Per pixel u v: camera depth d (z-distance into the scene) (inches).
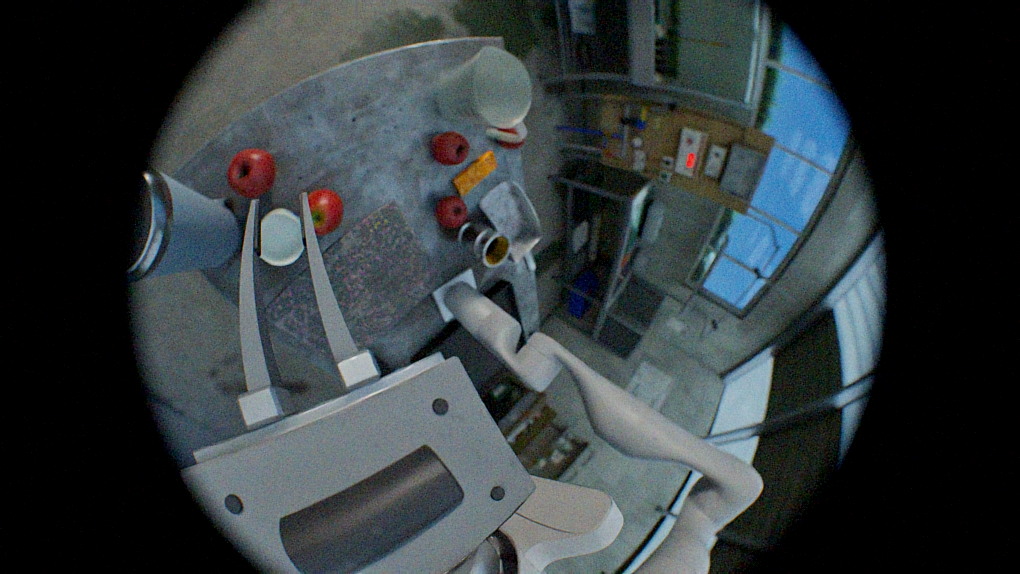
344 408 2.22
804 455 17.96
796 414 26.59
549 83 54.50
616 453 83.54
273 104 6.04
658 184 71.29
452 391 3.17
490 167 18.60
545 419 101.48
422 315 21.92
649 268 98.68
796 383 36.51
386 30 22.83
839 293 25.39
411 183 14.98
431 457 2.28
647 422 10.20
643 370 107.85
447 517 2.08
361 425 2.21
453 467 2.55
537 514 2.84
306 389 44.22
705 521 5.19
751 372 69.00
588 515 2.34
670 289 95.04
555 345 16.29
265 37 10.21
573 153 71.95
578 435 93.73
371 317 17.41
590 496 2.74
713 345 88.22
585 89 65.87
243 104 14.18
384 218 14.62
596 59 54.17
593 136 78.38
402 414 2.59
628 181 80.53
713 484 6.27
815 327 36.39
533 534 2.38
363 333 17.41
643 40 26.56
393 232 15.65
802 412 24.68
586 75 42.12
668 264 88.64
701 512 5.79
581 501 2.73
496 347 17.63
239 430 28.71
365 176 12.33
